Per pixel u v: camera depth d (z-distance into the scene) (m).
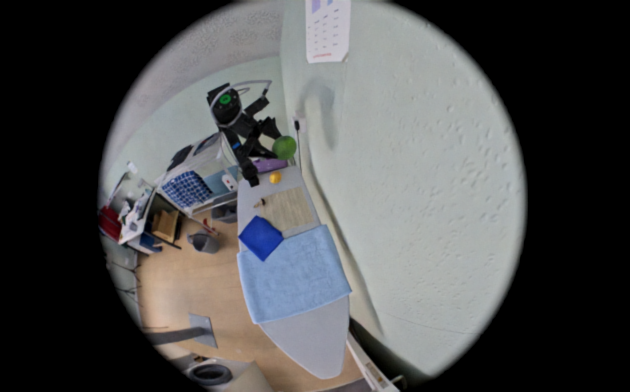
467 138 0.055
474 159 0.055
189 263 1.107
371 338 0.415
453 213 0.095
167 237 1.051
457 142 0.069
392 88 0.116
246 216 0.554
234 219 1.494
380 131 0.182
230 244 1.313
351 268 0.535
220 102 0.165
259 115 1.004
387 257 0.256
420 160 0.129
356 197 0.344
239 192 0.633
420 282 0.154
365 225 0.333
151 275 0.803
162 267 0.960
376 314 0.344
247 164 0.531
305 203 0.587
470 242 0.069
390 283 0.252
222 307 0.887
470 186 0.067
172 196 0.646
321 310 0.349
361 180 0.295
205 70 0.419
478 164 0.051
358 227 0.378
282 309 0.348
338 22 0.085
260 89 0.797
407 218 0.180
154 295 0.627
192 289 0.924
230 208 1.585
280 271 0.427
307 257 0.458
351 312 0.749
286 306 0.355
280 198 0.603
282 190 0.634
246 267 0.425
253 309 0.334
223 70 0.511
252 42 0.366
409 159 0.147
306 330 0.305
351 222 0.421
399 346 0.180
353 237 0.435
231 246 1.301
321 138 0.459
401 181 0.176
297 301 0.367
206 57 0.301
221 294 0.973
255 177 0.614
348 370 0.508
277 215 0.554
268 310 0.341
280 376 0.457
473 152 0.053
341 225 0.529
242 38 0.293
